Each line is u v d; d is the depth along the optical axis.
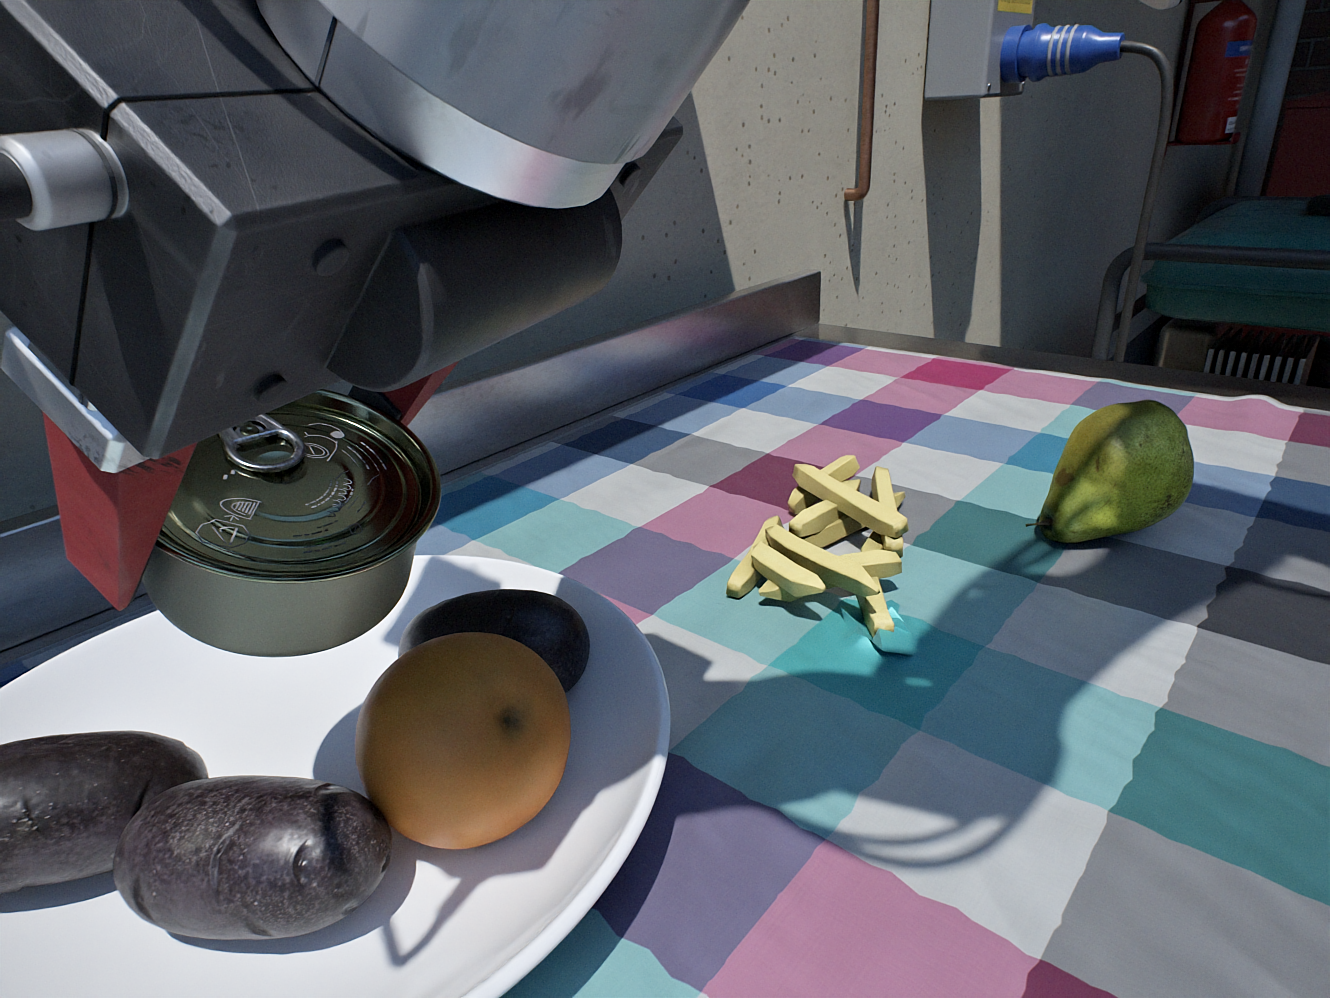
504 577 0.396
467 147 0.135
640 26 0.124
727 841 0.298
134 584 0.211
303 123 0.126
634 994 0.248
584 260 0.184
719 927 0.267
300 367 0.153
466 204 0.152
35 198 0.104
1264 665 0.372
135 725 0.346
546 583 0.385
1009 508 0.521
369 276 0.145
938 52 1.134
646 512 0.540
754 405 0.719
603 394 0.724
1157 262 1.460
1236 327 1.802
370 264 0.142
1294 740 0.330
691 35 0.131
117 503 0.171
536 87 0.127
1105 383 0.721
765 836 0.299
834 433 0.650
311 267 0.129
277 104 0.125
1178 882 0.274
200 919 0.241
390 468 0.254
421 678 0.266
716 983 0.250
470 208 0.154
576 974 0.255
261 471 0.234
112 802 0.270
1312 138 2.132
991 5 1.076
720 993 0.247
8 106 0.116
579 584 0.374
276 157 0.119
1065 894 0.272
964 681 0.371
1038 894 0.273
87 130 0.110
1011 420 0.657
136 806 0.274
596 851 0.257
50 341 0.136
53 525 0.436
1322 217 1.477
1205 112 2.095
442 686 0.263
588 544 0.505
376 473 0.249
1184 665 0.374
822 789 0.318
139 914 0.248
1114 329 1.519
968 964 0.252
